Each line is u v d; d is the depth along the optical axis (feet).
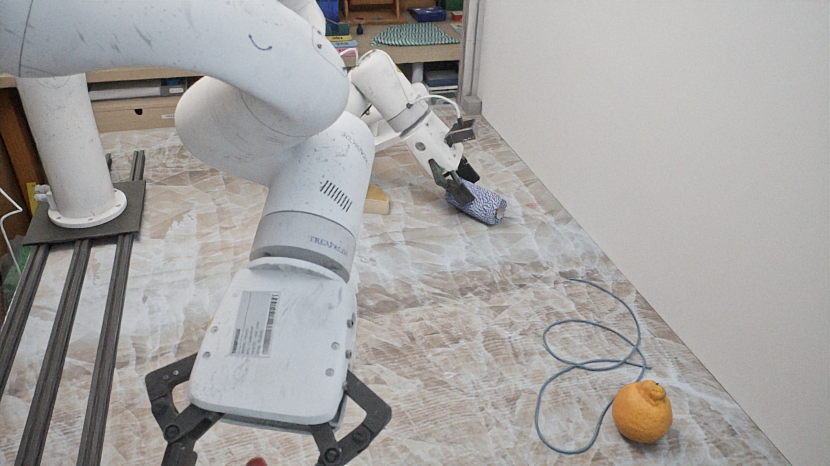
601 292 3.337
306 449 2.480
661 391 2.442
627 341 3.027
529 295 3.300
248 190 4.100
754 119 2.445
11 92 7.001
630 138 3.245
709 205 2.746
